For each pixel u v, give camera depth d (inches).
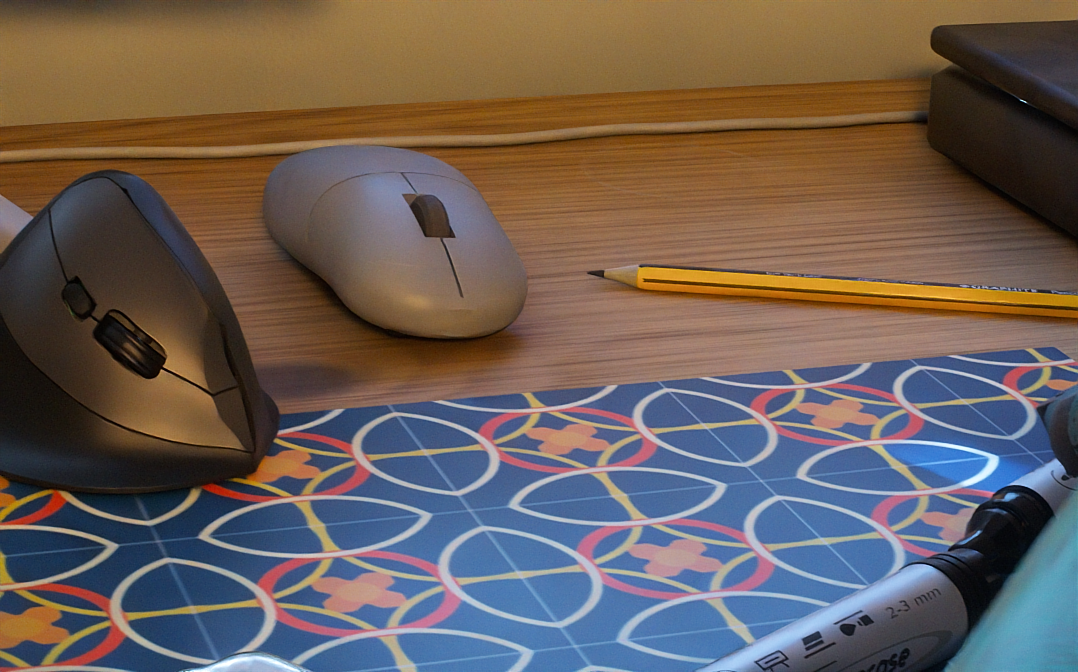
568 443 27.73
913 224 35.31
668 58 42.58
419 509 26.04
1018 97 35.53
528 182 36.43
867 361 30.45
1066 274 33.62
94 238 26.65
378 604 24.06
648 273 32.35
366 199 30.70
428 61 41.33
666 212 35.39
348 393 28.97
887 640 22.27
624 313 31.66
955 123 37.16
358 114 39.31
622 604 24.24
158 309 26.45
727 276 32.28
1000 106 36.09
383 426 27.98
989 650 5.52
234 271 32.57
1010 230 35.23
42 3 39.14
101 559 24.71
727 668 21.36
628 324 31.31
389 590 24.34
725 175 37.07
